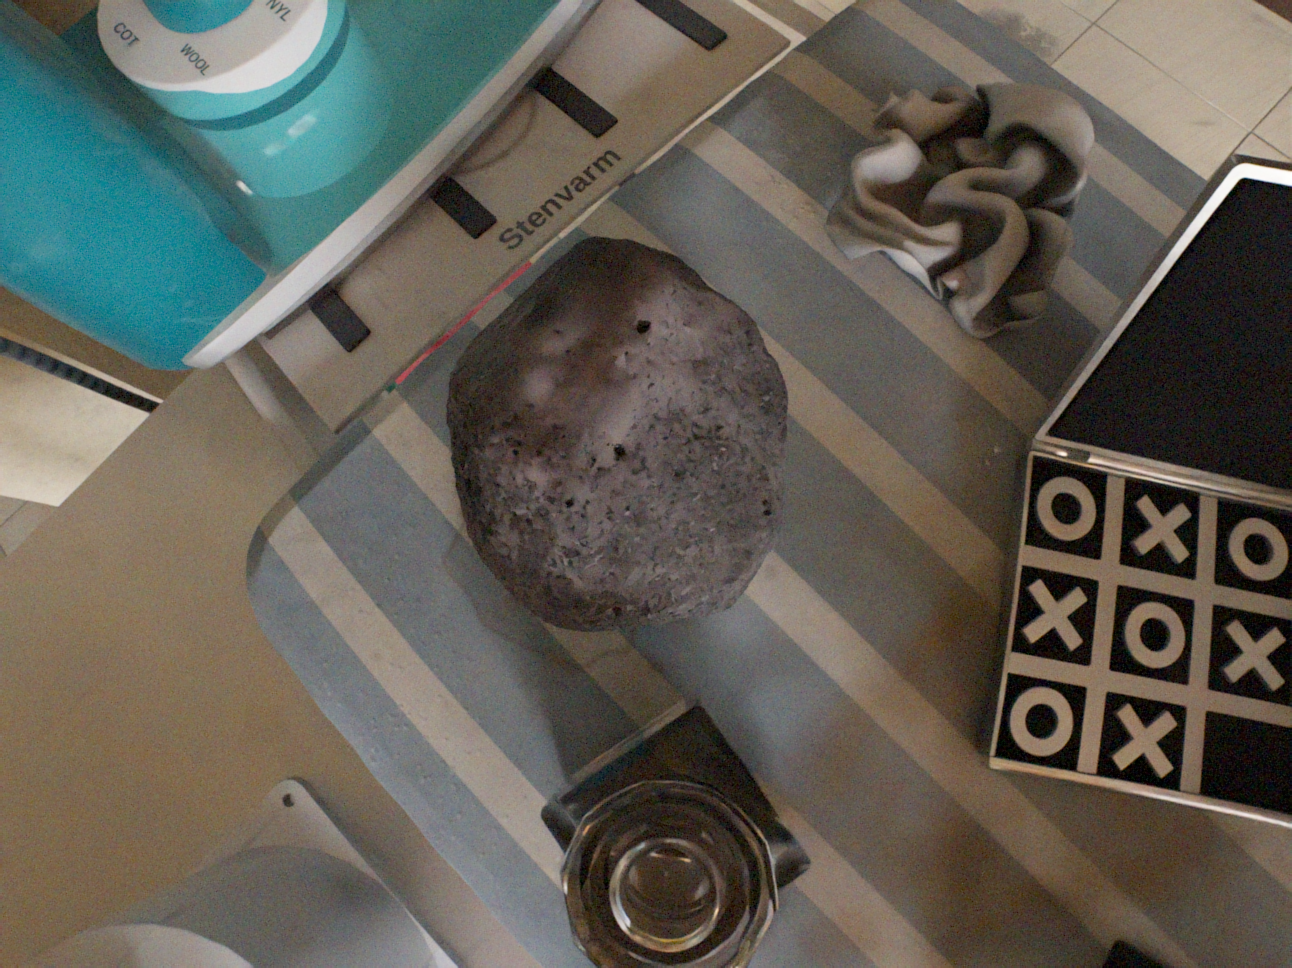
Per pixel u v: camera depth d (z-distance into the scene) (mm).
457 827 197
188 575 262
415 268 255
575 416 147
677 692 204
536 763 201
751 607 208
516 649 209
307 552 219
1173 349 164
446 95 243
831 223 234
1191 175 237
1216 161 1236
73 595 263
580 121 263
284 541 220
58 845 240
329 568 217
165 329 210
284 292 234
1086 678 193
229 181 240
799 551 212
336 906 201
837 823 192
